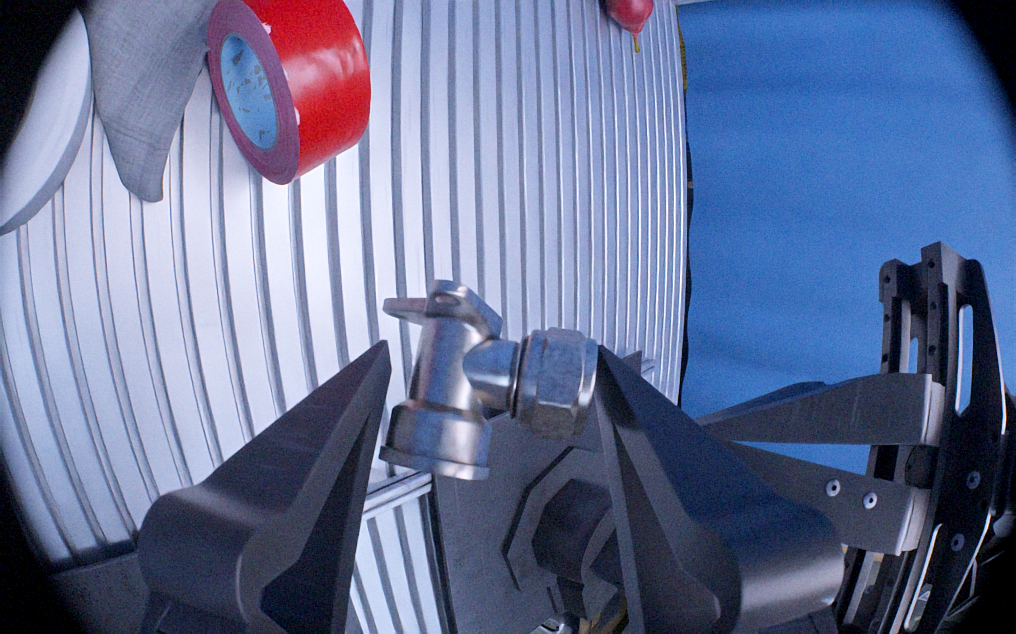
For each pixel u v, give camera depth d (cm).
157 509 5.1
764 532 5.7
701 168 80.1
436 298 10.0
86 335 21.8
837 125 59.9
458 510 46.1
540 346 10.5
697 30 72.3
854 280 63.4
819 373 71.4
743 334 79.7
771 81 66.4
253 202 31.2
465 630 49.6
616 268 66.3
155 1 18.9
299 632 7.6
